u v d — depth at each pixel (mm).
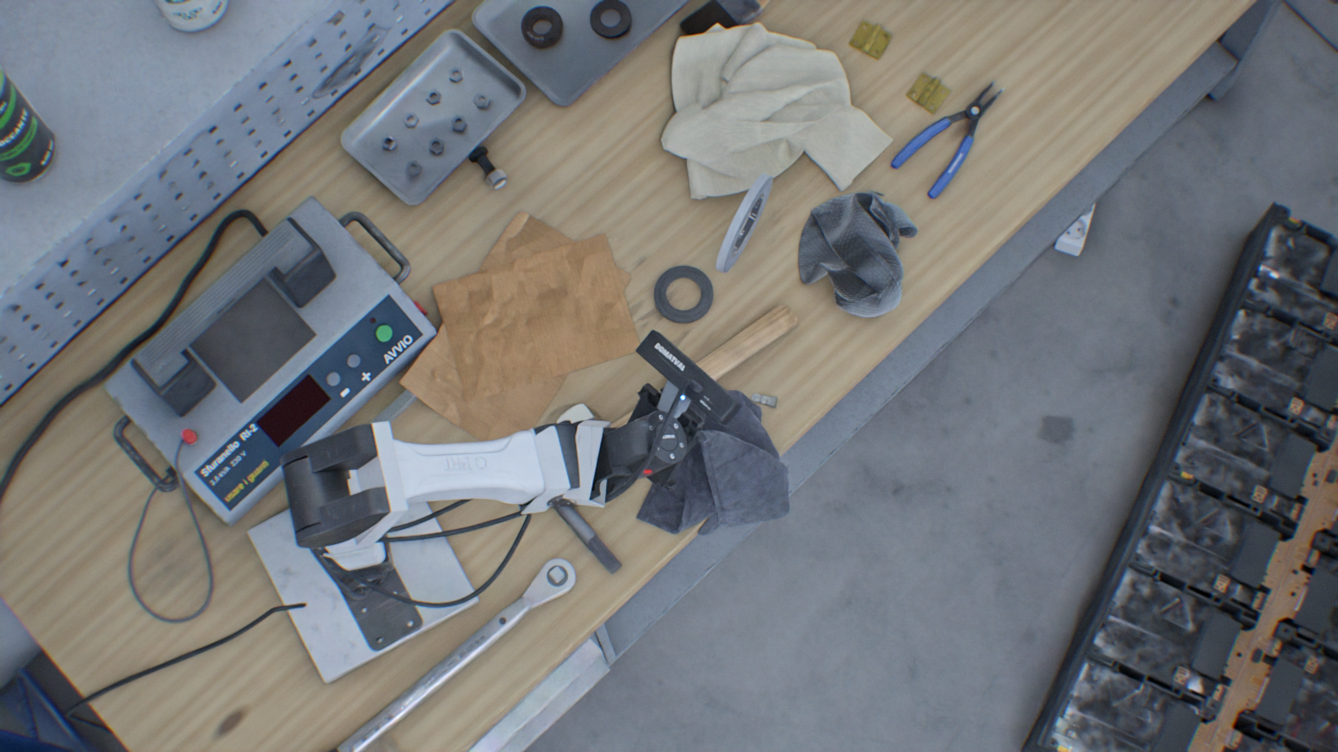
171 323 2292
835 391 2493
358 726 2400
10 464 2484
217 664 2420
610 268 2532
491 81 2599
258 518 2464
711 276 2532
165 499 2471
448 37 2592
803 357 2505
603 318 2517
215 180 2447
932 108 2582
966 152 2555
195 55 1773
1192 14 2613
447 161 2573
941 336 3214
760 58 2574
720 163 2548
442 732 2397
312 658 2403
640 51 2608
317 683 2413
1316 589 3156
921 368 3210
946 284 2525
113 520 2465
